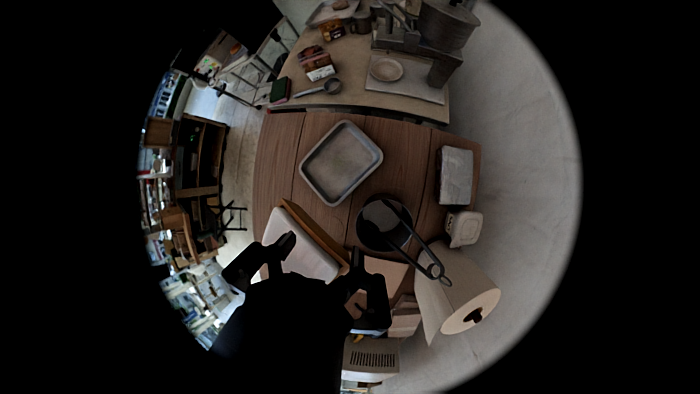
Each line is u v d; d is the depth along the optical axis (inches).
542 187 5.52
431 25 4.44
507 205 10.83
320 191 14.39
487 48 9.17
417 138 13.75
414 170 14.01
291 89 15.02
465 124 22.57
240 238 50.98
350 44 13.68
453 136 13.21
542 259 3.42
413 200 14.20
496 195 13.35
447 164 11.86
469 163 11.53
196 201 34.94
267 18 10.64
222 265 57.32
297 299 2.93
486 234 13.37
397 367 8.07
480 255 13.26
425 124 38.97
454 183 11.87
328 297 3.09
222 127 45.43
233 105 47.65
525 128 7.45
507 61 6.52
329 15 12.88
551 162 4.18
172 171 19.98
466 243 10.51
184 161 36.13
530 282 3.68
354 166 14.52
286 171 15.65
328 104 14.85
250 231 49.45
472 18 2.31
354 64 13.89
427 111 13.38
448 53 6.73
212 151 46.35
